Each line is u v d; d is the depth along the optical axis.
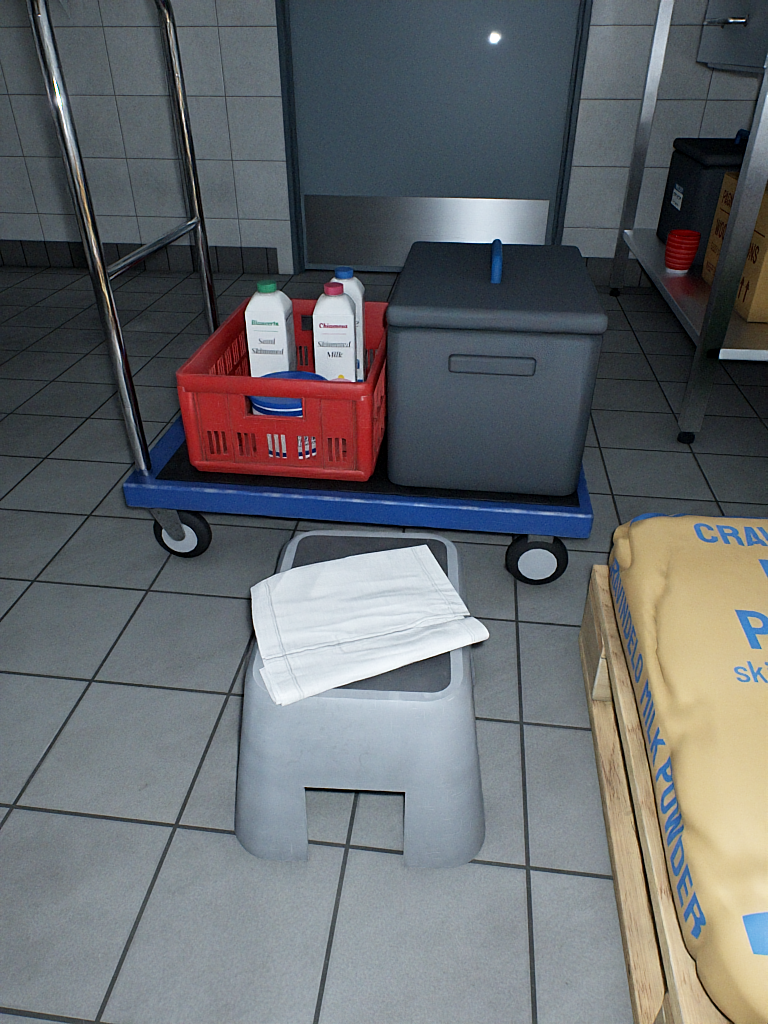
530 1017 0.660
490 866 0.781
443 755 0.713
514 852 0.795
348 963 0.699
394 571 0.857
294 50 2.417
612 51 2.261
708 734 0.608
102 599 1.156
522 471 1.081
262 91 2.445
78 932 0.724
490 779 0.874
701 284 1.868
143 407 1.765
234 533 1.312
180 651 1.058
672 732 0.637
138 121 2.546
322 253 2.771
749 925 0.484
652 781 0.663
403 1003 0.670
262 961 0.701
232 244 2.741
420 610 0.786
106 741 0.921
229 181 2.617
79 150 0.909
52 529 1.323
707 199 1.929
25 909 0.743
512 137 2.477
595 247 2.584
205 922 0.732
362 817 0.831
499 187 2.568
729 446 1.594
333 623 0.778
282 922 0.732
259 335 1.222
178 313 2.378
